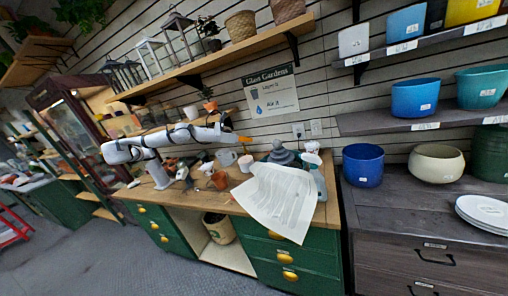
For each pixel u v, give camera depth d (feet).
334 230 2.030
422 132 2.763
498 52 2.070
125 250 6.030
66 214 7.902
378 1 2.236
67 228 8.533
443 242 1.846
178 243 4.385
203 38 3.387
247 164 3.357
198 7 3.115
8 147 14.209
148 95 4.745
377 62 2.544
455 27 1.629
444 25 1.711
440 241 1.854
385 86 2.649
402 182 2.686
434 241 1.881
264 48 2.940
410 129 2.043
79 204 8.336
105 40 4.348
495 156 2.103
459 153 2.289
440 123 1.907
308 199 2.125
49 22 4.891
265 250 2.893
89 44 4.631
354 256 2.585
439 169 2.243
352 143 3.275
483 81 1.751
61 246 7.275
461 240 1.774
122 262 5.564
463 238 1.785
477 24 1.475
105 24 3.984
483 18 1.485
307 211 2.057
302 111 3.334
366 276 2.725
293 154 2.897
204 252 4.658
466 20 1.536
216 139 2.633
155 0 3.348
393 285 2.592
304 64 2.920
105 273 5.341
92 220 8.594
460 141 2.635
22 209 12.979
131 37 4.028
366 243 2.378
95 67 5.006
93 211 8.795
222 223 4.348
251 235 2.823
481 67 1.958
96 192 6.609
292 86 3.160
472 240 1.748
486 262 1.857
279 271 3.074
